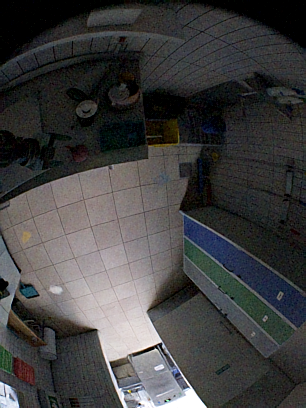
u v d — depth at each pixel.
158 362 2.858
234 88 0.681
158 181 1.678
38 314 1.651
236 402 0.948
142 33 0.103
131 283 2.127
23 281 1.392
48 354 1.369
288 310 0.754
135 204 1.683
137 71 0.424
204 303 2.301
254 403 0.823
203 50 0.291
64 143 0.482
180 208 1.949
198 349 1.739
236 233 1.329
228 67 0.410
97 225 1.595
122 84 0.332
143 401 2.275
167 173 1.679
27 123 0.339
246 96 0.775
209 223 1.548
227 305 1.476
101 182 1.427
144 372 2.626
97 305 2.042
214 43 0.214
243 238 1.245
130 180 1.545
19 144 0.185
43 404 0.575
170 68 0.506
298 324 0.654
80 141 0.511
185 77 0.623
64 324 1.929
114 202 1.575
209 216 1.699
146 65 0.458
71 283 1.724
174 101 0.957
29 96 0.266
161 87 0.795
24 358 0.985
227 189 1.698
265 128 0.922
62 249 1.515
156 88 0.809
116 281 2.005
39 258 1.415
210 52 0.298
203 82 0.679
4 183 0.398
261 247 1.100
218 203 1.927
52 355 1.410
